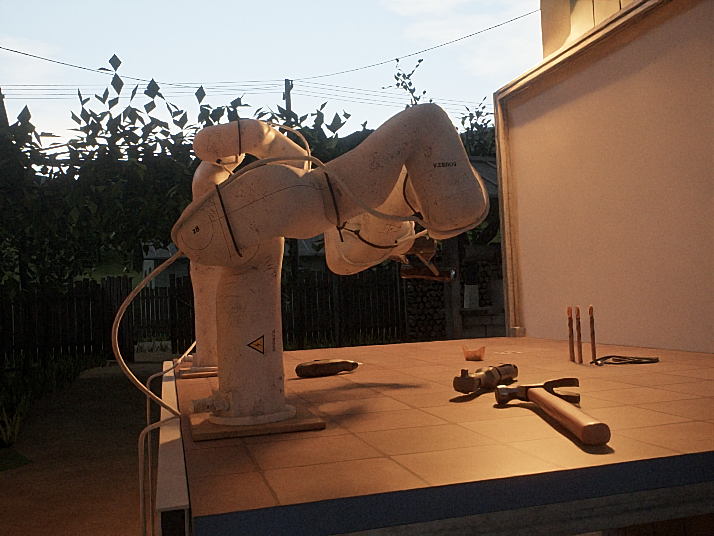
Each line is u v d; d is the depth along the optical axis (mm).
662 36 1792
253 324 954
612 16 1924
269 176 860
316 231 930
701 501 723
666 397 1059
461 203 894
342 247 1210
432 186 904
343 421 982
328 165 919
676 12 1741
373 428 920
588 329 2151
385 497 620
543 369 1495
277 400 970
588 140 2117
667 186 1793
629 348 1888
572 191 2209
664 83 1791
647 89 1854
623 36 1942
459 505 638
